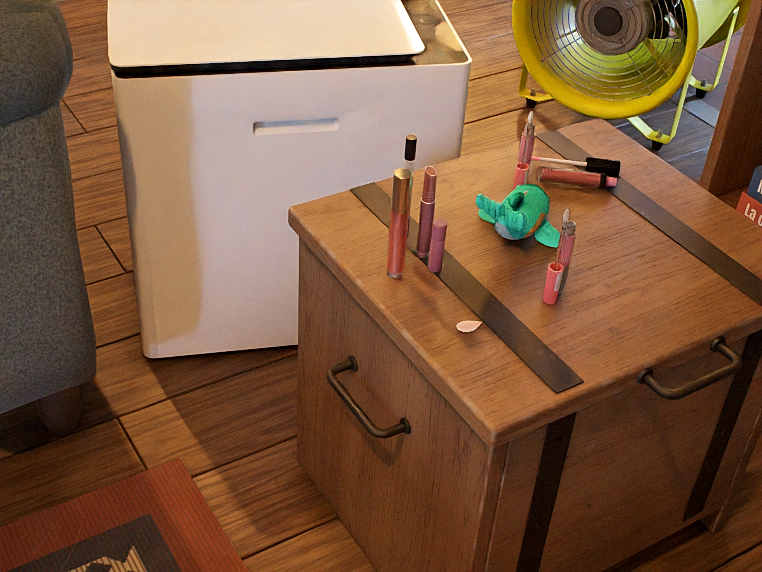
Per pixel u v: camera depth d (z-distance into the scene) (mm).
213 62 1240
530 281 1054
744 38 1571
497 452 937
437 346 971
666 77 2002
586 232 1126
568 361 965
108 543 1259
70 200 1138
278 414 1446
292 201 1384
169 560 1245
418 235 1056
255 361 1526
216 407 1450
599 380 947
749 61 1586
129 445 1388
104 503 1305
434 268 1052
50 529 1270
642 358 974
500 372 949
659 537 1243
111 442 1390
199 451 1386
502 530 1025
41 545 1251
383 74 1295
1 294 1144
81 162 1908
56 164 1097
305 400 1292
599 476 1070
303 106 1300
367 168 1376
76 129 1995
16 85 1011
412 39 1313
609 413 1006
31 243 1131
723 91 2257
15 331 1184
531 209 1083
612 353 977
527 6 1994
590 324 1008
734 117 1648
